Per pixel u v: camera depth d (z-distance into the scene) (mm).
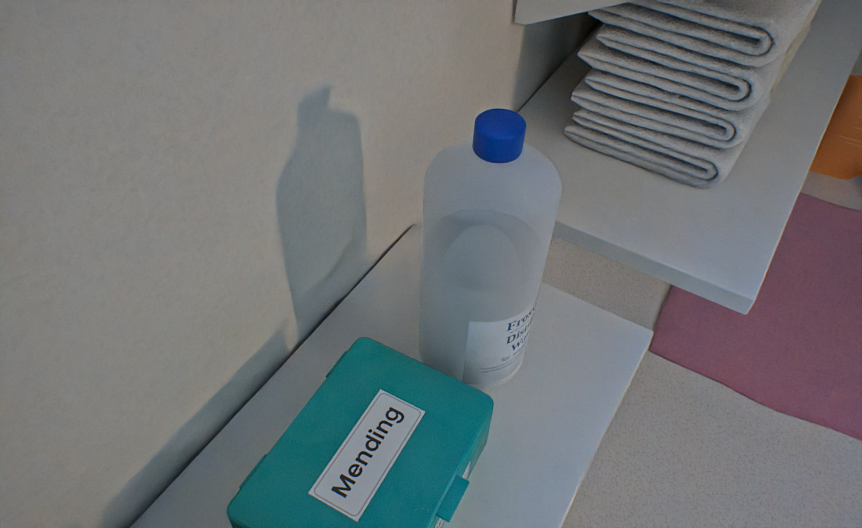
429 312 485
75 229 320
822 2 970
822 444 953
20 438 347
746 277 620
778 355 1046
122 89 311
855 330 1081
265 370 530
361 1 439
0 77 264
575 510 877
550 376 541
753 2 592
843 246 1207
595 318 583
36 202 298
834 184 1324
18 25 262
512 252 412
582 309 589
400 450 435
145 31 309
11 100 270
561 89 818
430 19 526
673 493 897
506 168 469
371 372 474
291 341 547
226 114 374
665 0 604
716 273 622
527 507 470
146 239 361
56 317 333
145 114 327
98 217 329
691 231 658
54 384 350
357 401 458
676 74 641
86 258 333
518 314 467
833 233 1228
